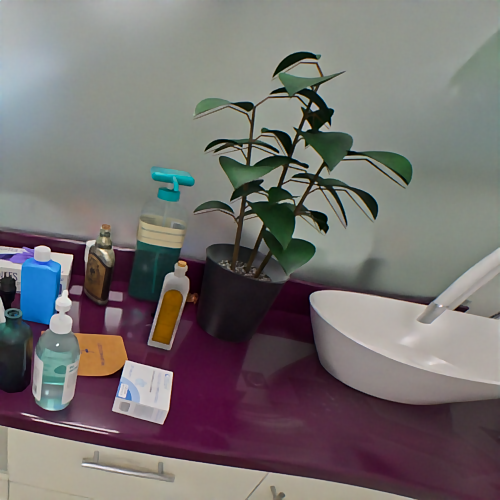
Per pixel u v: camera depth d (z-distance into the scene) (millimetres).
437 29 603
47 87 812
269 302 736
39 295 805
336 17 613
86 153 884
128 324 862
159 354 774
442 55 617
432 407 649
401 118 667
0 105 861
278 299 935
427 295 841
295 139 619
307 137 543
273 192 631
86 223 991
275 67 669
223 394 676
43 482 770
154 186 888
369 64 636
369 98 661
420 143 682
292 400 661
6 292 847
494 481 522
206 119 764
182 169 845
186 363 751
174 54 705
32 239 1028
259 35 648
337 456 547
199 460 585
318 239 839
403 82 640
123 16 687
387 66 633
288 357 777
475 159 682
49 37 744
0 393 667
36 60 780
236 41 662
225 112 744
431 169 701
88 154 884
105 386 690
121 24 696
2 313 748
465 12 591
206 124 770
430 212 742
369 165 720
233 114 741
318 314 675
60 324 548
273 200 621
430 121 662
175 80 734
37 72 796
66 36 735
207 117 761
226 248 847
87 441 620
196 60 700
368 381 641
